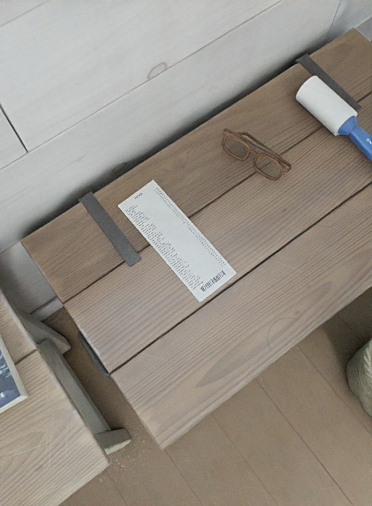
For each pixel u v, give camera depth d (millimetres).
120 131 747
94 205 770
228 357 689
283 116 826
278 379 1129
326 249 743
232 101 901
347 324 1171
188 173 790
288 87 846
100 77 622
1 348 587
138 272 733
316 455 1073
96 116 680
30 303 1069
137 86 689
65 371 942
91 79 615
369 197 773
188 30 658
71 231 757
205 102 841
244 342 696
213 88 820
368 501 1041
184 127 865
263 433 1089
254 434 1088
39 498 551
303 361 1142
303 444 1080
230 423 1096
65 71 575
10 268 880
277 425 1094
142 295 721
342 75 854
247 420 1098
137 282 728
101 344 696
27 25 491
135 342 697
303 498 1044
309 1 790
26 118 598
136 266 736
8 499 551
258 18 737
